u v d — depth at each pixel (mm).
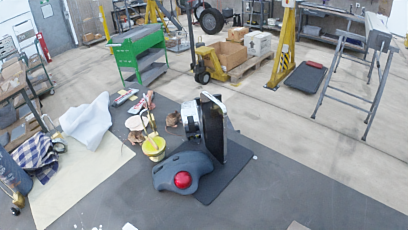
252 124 1872
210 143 395
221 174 370
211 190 343
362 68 2854
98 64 3743
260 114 1987
